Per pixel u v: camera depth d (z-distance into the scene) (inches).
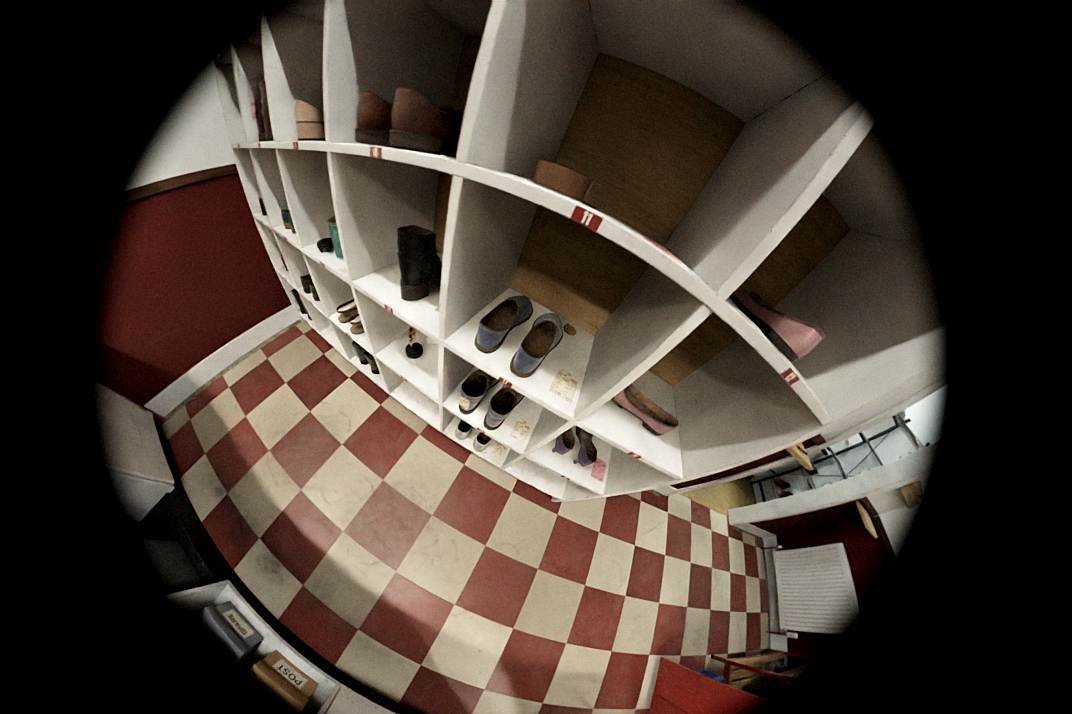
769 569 32.52
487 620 21.55
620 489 23.34
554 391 18.00
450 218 10.07
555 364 20.30
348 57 5.20
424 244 15.62
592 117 11.65
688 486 39.96
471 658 16.65
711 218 9.12
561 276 23.04
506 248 18.60
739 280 6.11
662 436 18.65
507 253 19.56
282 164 11.63
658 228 15.50
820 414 6.36
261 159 13.27
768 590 28.05
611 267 19.92
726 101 6.28
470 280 15.97
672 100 8.38
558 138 12.99
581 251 20.23
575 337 24.47
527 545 32.00
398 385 39.92
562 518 37.14
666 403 22.39
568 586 28.10
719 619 23.69
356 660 11.52
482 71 4.73
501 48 4.16
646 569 32.38
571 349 22.69
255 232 24.09
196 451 16.90
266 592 12.07
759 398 12.19
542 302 26.38
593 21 5.01
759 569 33.71
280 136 9.63
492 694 12.93
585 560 32.11
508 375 17.57
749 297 10.76
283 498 22.04
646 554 34.82
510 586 26.32
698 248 9.63
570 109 11.13
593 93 10.24
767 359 7.00
